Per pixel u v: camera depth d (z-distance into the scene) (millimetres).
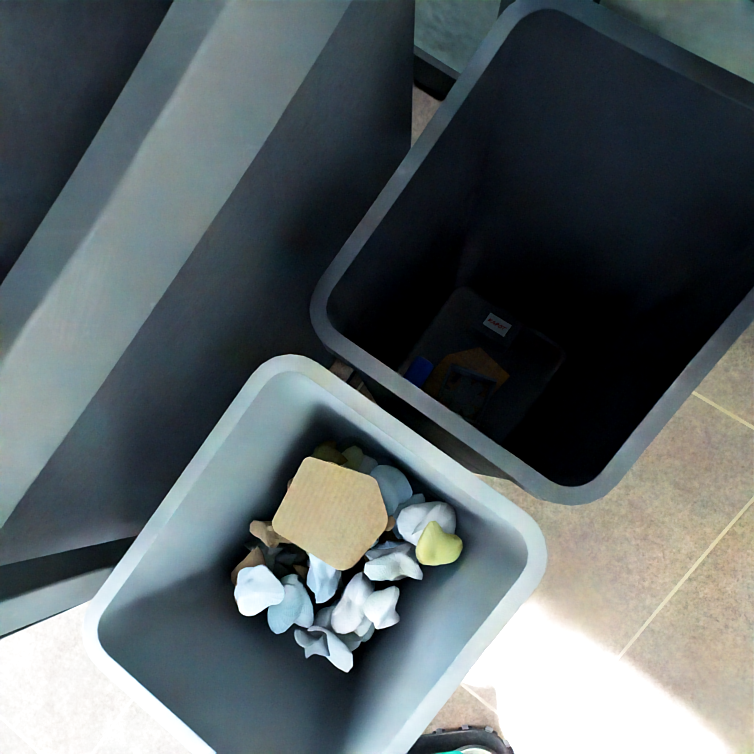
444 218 398
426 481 494
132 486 387
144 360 295
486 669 619
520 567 281
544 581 611
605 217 382
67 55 164
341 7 196
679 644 585
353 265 300
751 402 580
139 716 693
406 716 286
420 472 418
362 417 296
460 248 516
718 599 580
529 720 609
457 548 391
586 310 507
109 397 289
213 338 348
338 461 443
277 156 281
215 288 310
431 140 288
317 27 191
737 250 320
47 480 290
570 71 303
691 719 581
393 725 296
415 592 504
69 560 314
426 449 284
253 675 395
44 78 162
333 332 295
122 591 320
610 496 601
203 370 365
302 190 324
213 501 360
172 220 186
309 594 507
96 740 702
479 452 279
